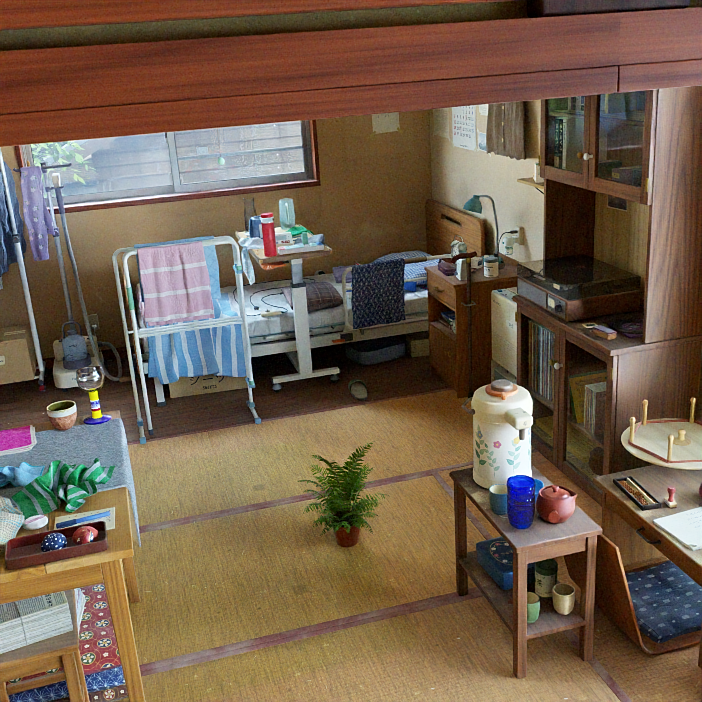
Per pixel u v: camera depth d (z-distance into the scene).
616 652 2.656
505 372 4.392
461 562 2.899
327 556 3.251
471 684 2.565
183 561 3.281
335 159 5.525
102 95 0.444
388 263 4.769
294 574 3.154
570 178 3.456
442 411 4.438
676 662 2.599
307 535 3.398
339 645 2.768
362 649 2.743
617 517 2.998
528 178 4.215
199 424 4.470
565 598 2.572
